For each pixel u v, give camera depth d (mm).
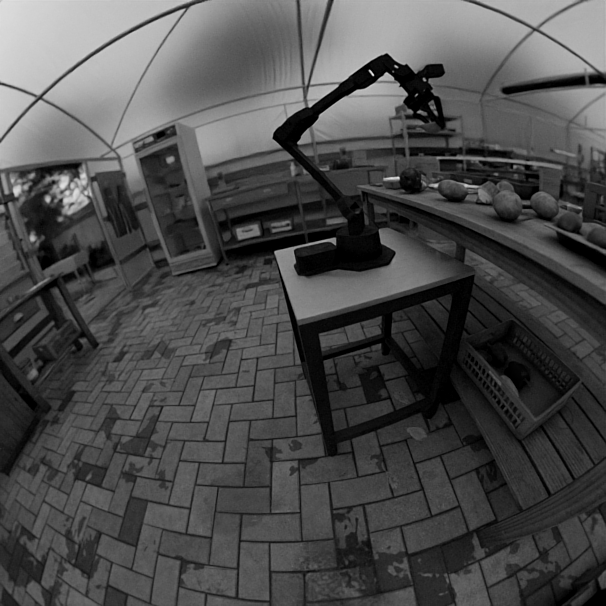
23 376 963
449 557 366
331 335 1471
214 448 907
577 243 234
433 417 846
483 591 214
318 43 1179
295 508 648
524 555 244
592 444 292
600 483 100
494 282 1580
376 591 341
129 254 3000
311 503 657
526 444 429
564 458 324
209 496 706
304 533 561
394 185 963
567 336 897
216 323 1837
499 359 675
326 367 1246
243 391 1193
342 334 1459
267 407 1082
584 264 200
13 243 1182
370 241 622
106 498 641
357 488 676
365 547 483
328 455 799
